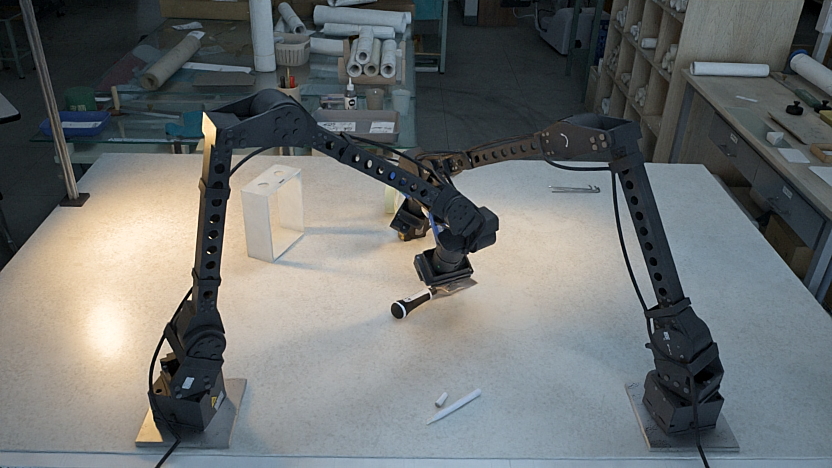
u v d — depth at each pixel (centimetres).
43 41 599.4
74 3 716.8
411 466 113.8
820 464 115.8
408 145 231.2
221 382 121.4
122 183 195.0
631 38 396.8
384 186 197.4
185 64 297.8
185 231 173.9
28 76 521.4
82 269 158.6
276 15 371.8
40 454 113.4
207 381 115.1
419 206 161.7
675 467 114.8
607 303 152.8
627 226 181.8
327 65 304.2
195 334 110.7
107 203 185.1
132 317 144.3
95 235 171.2
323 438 118.0
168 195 189.7
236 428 119.3
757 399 128.3
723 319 148.9
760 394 129.5
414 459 115.0
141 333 140.0
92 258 162.5
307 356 135.5
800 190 229.0
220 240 106.4
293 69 312.2
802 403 127.6
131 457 113.6
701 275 163.1
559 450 117.0
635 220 115.5
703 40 323.1
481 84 528.9
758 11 315.9
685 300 115.4
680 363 112.8
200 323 111.8
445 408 123.2
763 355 139.0
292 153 231.5
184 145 230.2
